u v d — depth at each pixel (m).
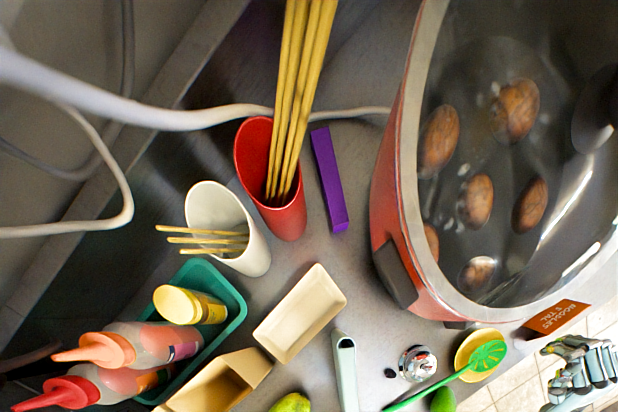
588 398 0.315
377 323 0.377
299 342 0.369
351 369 0.245
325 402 0.436
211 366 0.245
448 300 0.201
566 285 0.212
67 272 0.212
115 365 0.215
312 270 0.304
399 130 0.145
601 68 0.124
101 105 0.068
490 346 0.406
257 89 0.204
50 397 0.205
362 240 0.316
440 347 0.417
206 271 0.287
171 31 0.158
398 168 0.154
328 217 0.298
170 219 0.248
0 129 0.140
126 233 0.224
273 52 0.189
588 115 0.130
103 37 0.140
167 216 0.242
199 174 0.230
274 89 0.216
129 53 0.138
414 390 0.455
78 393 0.222
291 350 0.374
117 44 0.146
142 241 0.245
